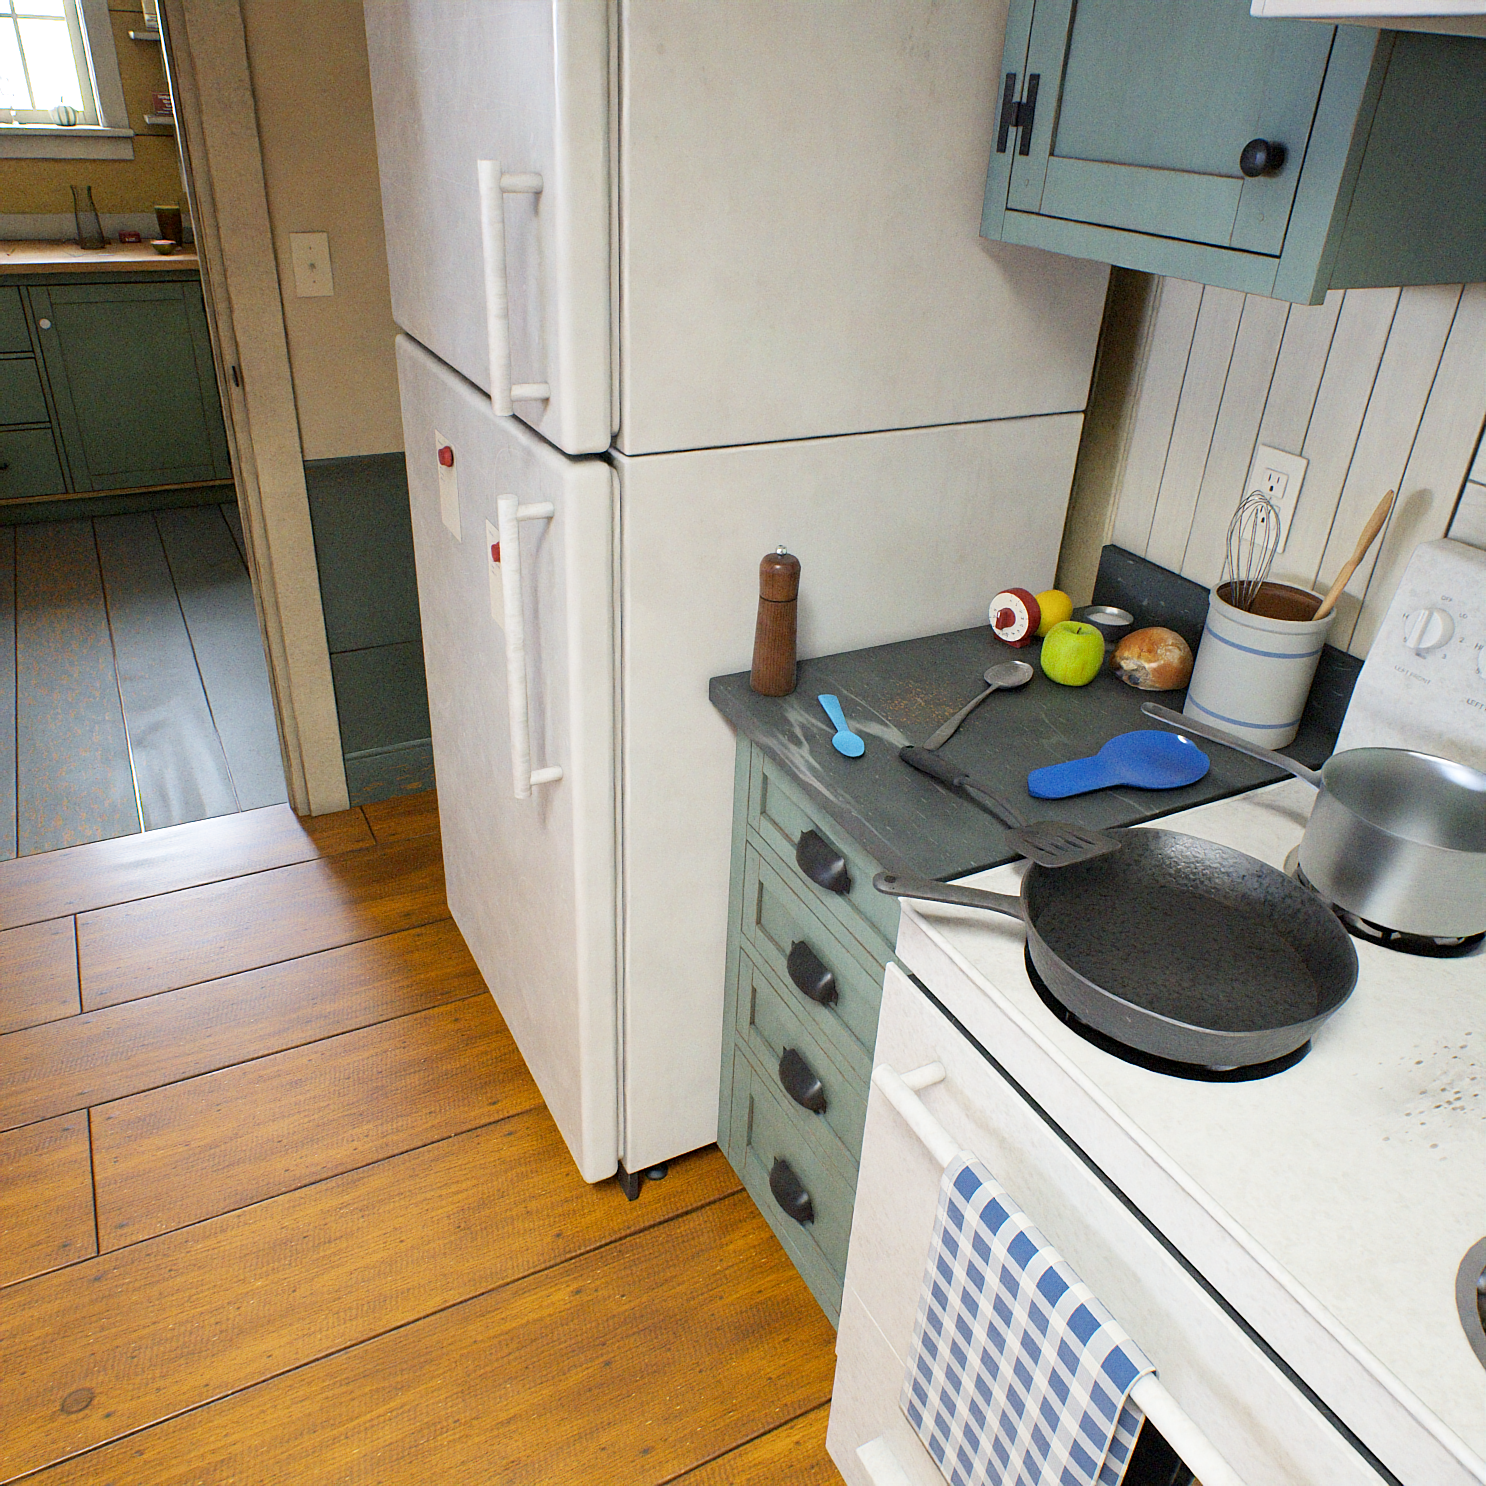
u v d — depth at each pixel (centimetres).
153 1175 188.4
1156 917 105.2
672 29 111.4
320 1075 208.3
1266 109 100.2
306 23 209.8
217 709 320.8
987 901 98.4
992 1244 92.4
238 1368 161.5
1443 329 121.6
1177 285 149.7
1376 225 99.8
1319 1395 75.8
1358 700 128.6
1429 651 121.4
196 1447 152.2
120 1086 203.9
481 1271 176.1
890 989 112.3
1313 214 98.3
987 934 105.1
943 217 133.7
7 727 307.5
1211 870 107.9
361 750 277.7
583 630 136.0
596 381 123.4
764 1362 165.6
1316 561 139.8
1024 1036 96.5
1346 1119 87.9
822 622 151.8
